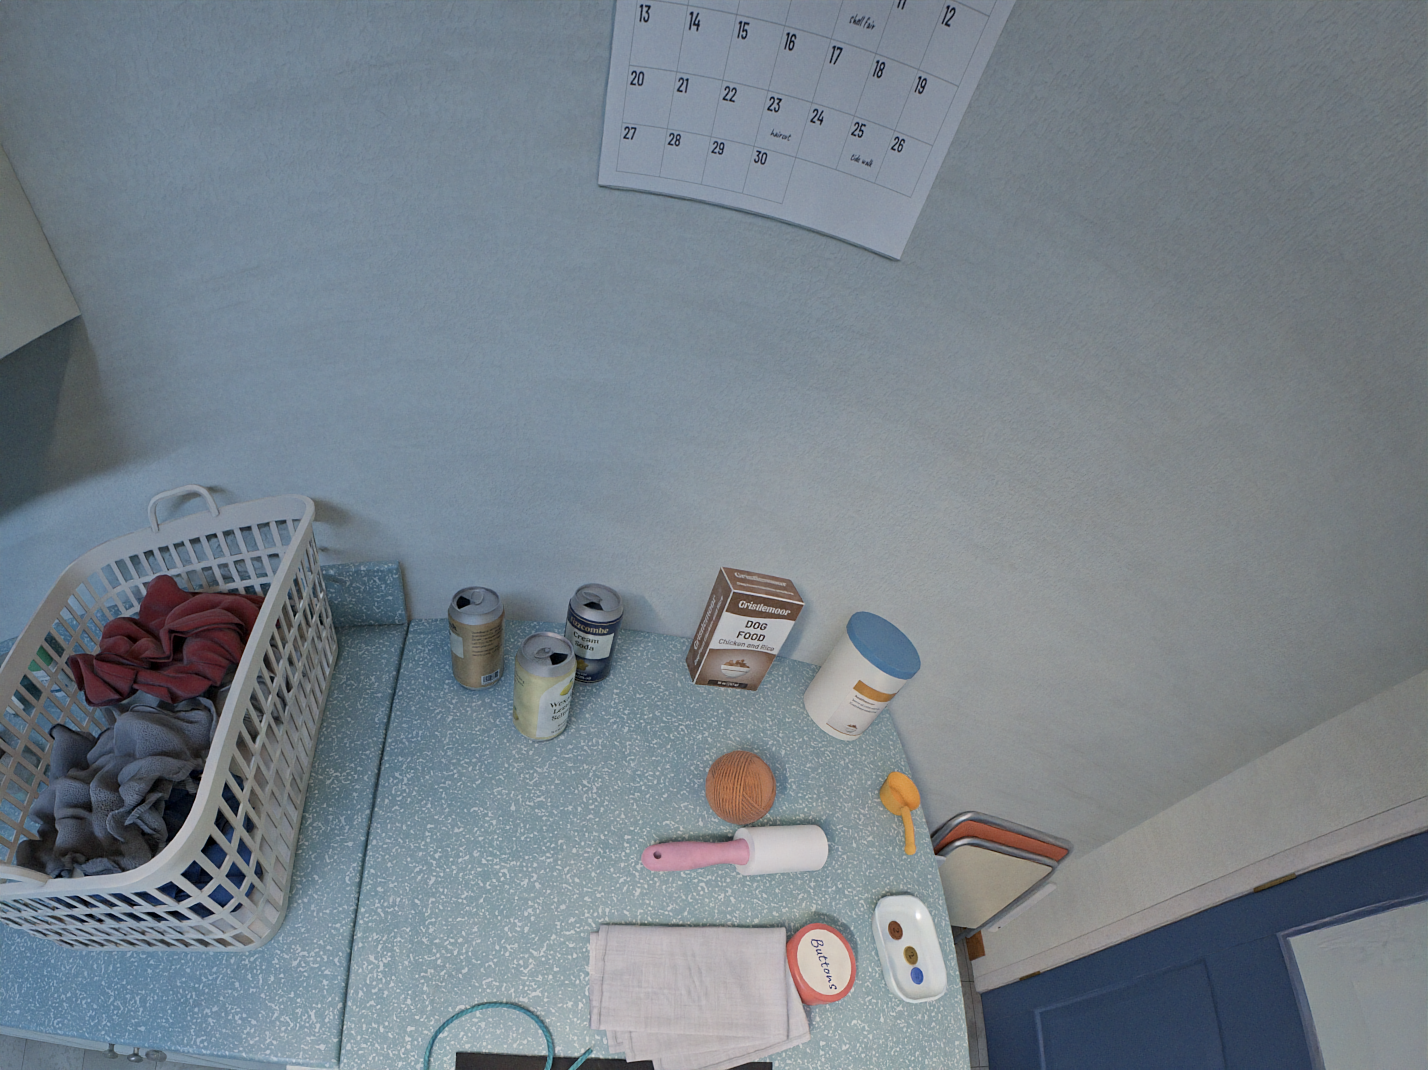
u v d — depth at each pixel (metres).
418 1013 0.511
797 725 0.613
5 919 0.403
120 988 0.518
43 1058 1.378
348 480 0.461
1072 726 0.586
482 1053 0.501
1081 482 0.249
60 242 0.148
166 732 0.411
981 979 1.403
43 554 0.465
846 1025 0.504
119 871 0.420
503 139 0.136
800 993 0.491
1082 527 0.291
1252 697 0.333
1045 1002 1.117
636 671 0.631
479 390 0.358
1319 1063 0.328
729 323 0.254
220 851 0.517
